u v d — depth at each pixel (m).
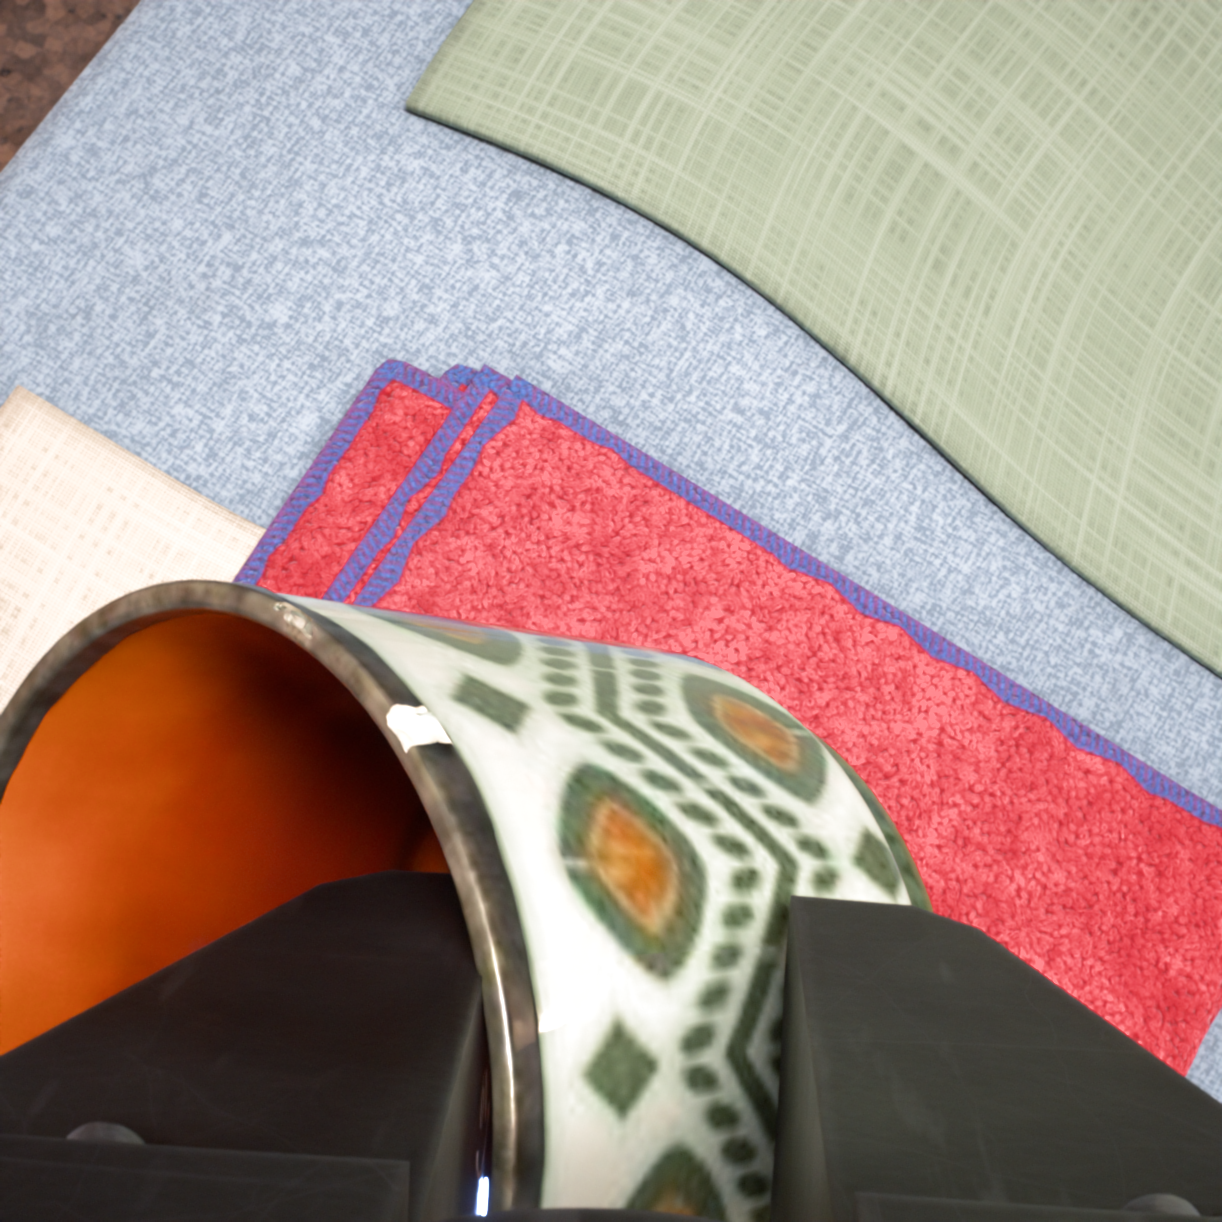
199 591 0.194
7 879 0.224
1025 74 0.424
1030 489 0.397
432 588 0.375
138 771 0.227
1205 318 0.412
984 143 0.419
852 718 0.375
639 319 0.404
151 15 0.415
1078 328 0.408
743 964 0.188
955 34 0.425
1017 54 0.425
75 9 1.404
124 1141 0.122
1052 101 0.423
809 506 0.396
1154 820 0.375
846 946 0.179
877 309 0.404
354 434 0.388
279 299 0.399
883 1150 0.141
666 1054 0.178
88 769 0.223
